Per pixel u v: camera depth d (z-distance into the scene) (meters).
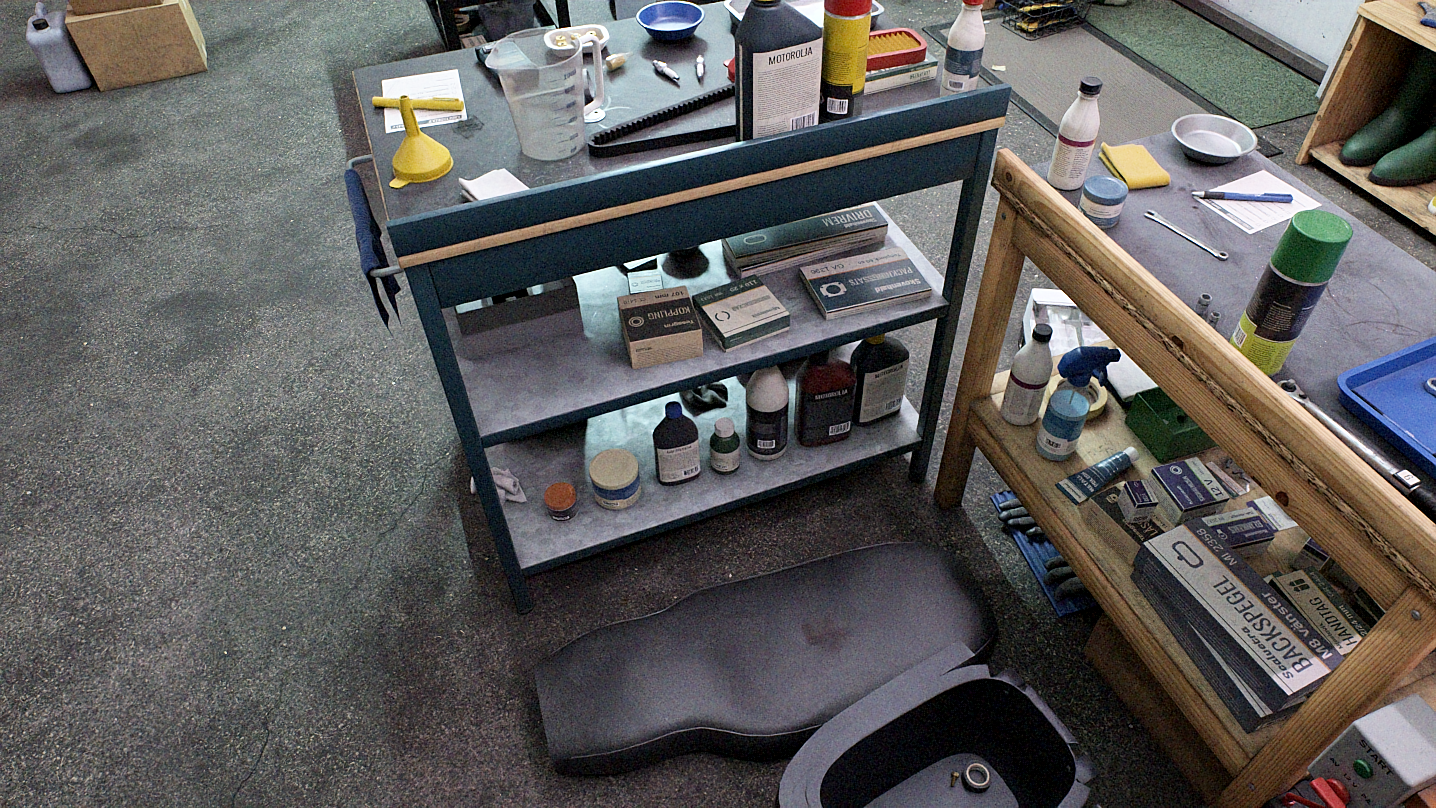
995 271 1.527
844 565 1.791
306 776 1.600
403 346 2.355
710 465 1.882
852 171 1.379
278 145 3.040
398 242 1.177
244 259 2.619
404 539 1.942
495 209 1.197
